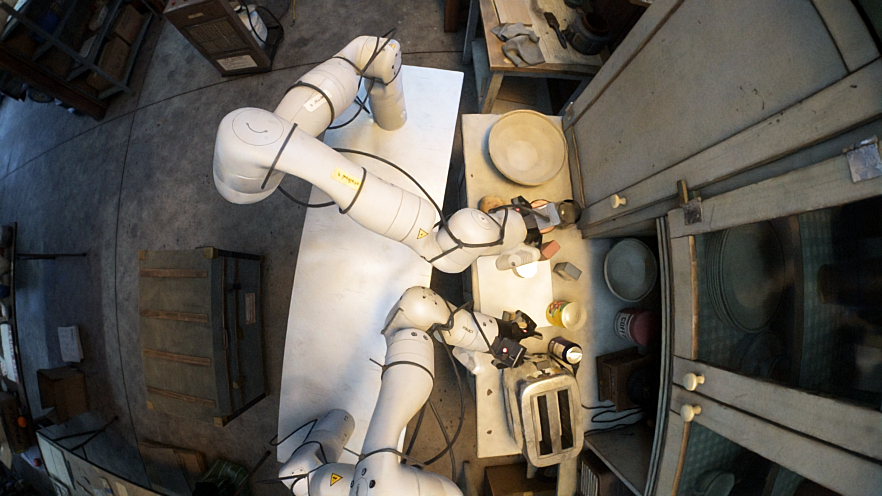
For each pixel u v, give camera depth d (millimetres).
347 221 889
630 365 785
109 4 1366
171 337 1230
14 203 1826
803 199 223
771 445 237
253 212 1790
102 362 1713
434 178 897
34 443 938
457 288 1755
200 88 1865
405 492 249
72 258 1775
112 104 1873
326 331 867
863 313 237
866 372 209
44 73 1099
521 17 1010
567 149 855
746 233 446
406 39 1872
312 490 404
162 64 1890
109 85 1691
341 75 468
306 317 870
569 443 715
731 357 455
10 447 718
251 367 1540
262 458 1596
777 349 428
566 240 923
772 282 437
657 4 401
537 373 741
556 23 1012
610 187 716
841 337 247
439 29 1878
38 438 933
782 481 232
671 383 508
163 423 1686
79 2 1164
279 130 334
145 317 1236
